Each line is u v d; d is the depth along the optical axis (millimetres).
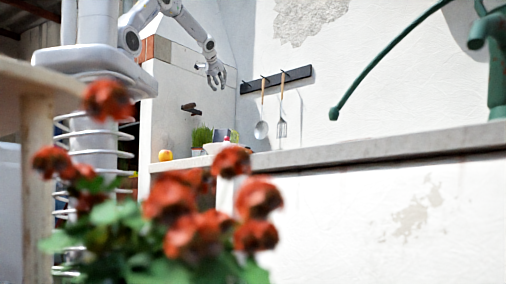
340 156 1324
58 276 1563
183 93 2506
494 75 1140
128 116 580
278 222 1502
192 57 2536
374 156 1251
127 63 1568
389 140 1221
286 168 1480
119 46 1704
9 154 2330
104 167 1573
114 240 661
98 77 1570
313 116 2415
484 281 1076
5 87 800
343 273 1336
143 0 1828
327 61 2355
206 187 846
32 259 846
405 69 2071
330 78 2343
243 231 581
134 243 648
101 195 677
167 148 2451
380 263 1256
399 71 2091
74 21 1683
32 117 833
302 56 2463
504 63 1118
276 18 2583
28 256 846
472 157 1108
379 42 2158
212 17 2808
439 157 1171
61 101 870
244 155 680
